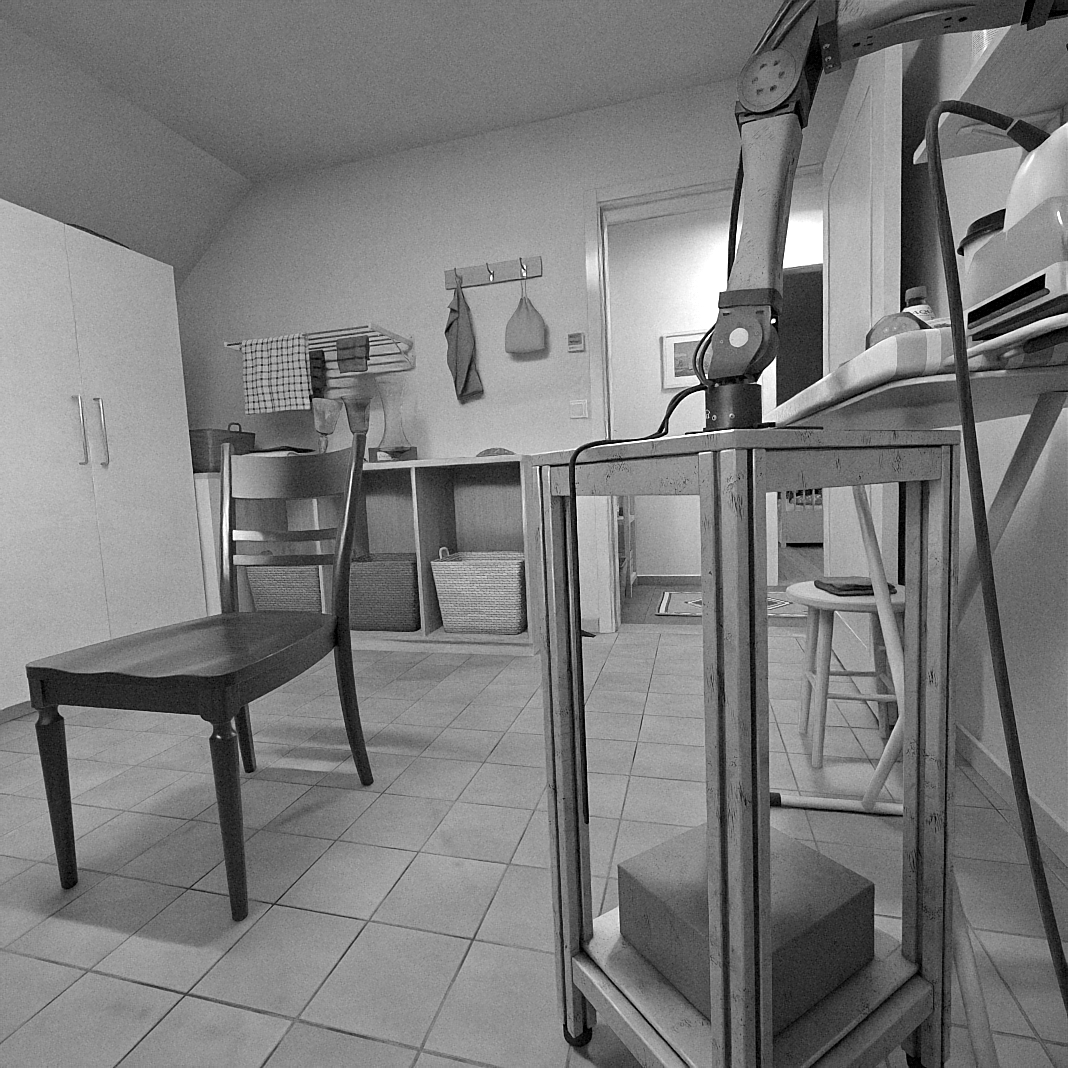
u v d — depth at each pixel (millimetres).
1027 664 1237
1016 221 400
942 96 1587
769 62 620
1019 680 1269
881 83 1593
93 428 2385
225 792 1034
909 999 694
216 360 3396
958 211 1508
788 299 5906
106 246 2454
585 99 2634
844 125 2045
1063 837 1110
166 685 1035
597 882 1123
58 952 1013
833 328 2302
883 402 647
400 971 939
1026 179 395
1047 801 1176
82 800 1525
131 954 1001
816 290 5650
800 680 2141
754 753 520
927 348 493
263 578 2965
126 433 2523
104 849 1306
